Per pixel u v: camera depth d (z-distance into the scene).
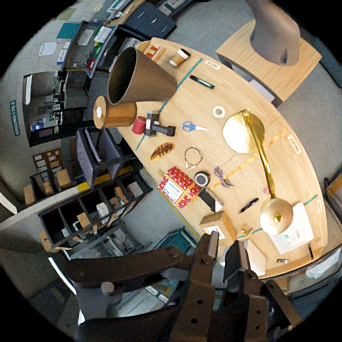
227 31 0.621
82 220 1.250
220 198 0.588
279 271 0.397
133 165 2.011
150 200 2.380
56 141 1.764
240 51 0.267
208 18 0.582
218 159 0.534
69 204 1.255
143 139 0.761
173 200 0.654
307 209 0.314
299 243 0.305
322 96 0.346
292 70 0.177
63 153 2.186
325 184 0.584
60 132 1.877
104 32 0.525
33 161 1.404
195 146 0.578
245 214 0.529
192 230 1.993
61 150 2.053
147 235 3.085
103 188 1.761
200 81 0.430
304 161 0.298
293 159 0.331
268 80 0.269
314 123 0.561
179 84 0.504
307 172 0.296
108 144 1.425
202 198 0.600
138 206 2.754
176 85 0.506
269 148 0.386
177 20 0.774
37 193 0.969
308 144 0.686
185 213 0.760
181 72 0.471
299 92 0.552
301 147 0.294
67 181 1.342
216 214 0.605
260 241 0.507
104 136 1.439
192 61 0.417
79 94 2.591
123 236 3.446
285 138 0.331
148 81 0.359
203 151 0.563
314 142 0.626
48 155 1.767
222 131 0.481
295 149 0.314
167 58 0.470
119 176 1.775
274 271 0.434
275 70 0.228
